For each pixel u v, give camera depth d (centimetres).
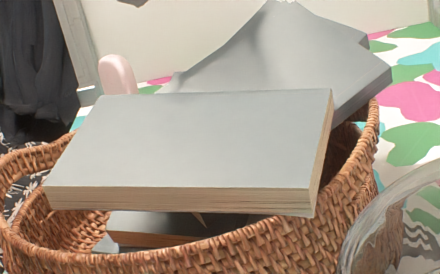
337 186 48.8
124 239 60.8
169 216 59.3
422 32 103.8
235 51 60.0
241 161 47.8
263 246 46.5
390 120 79.7
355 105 55.2
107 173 49.5
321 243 48.9
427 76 88.8
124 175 48.9
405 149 72.9
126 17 107.0
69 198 49.9
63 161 51.6
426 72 90.0
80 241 67.8
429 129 75.7
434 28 104.3
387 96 85.9
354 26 107.8
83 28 104.6
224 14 106.9
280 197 45.4
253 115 51.7
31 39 165.8
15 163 62.6
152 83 109.2
